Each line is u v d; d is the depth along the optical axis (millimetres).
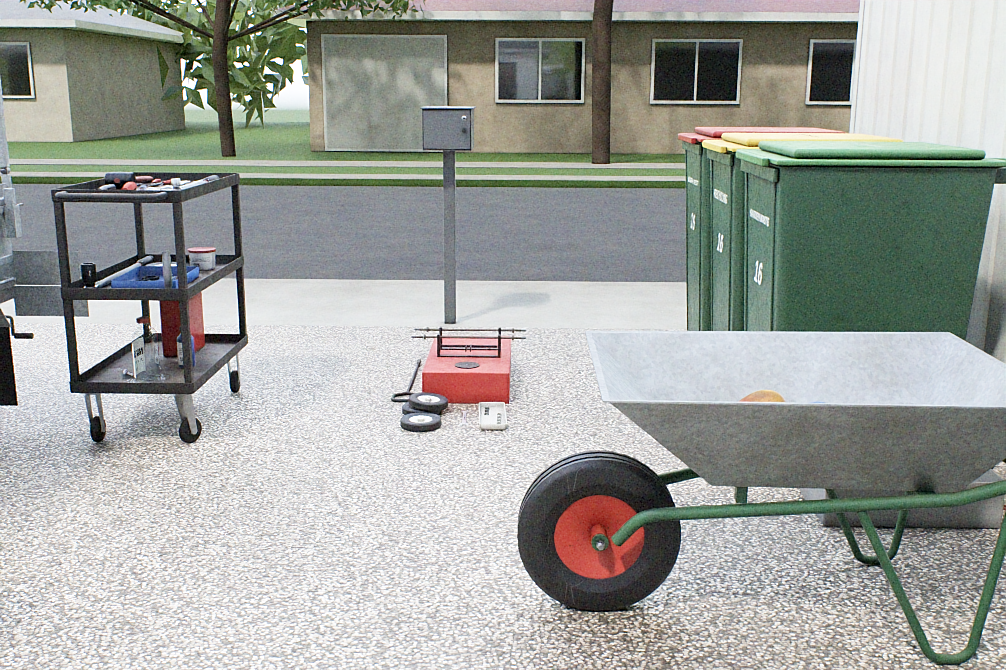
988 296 3571
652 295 6184
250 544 2778
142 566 2647
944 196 3018
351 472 3303
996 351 3494
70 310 3404
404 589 2533
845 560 2703
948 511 2890
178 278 3371
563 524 2386
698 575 2615
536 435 3667
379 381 4333
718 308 4121
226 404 4006
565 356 4757
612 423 3804
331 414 3890
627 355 2583
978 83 3652
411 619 2390
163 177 4005
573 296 6141
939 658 2203
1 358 3371
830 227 3049
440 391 4024
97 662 2204
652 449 3531
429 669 2184
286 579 2581
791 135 3927
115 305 5814
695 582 2577
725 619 2398
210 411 3918
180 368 3761
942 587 2559
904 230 3048
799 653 2254
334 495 3116
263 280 6597
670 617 2405
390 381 4334
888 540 2825
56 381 4306
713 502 3079
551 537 2384
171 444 3553
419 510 3008
